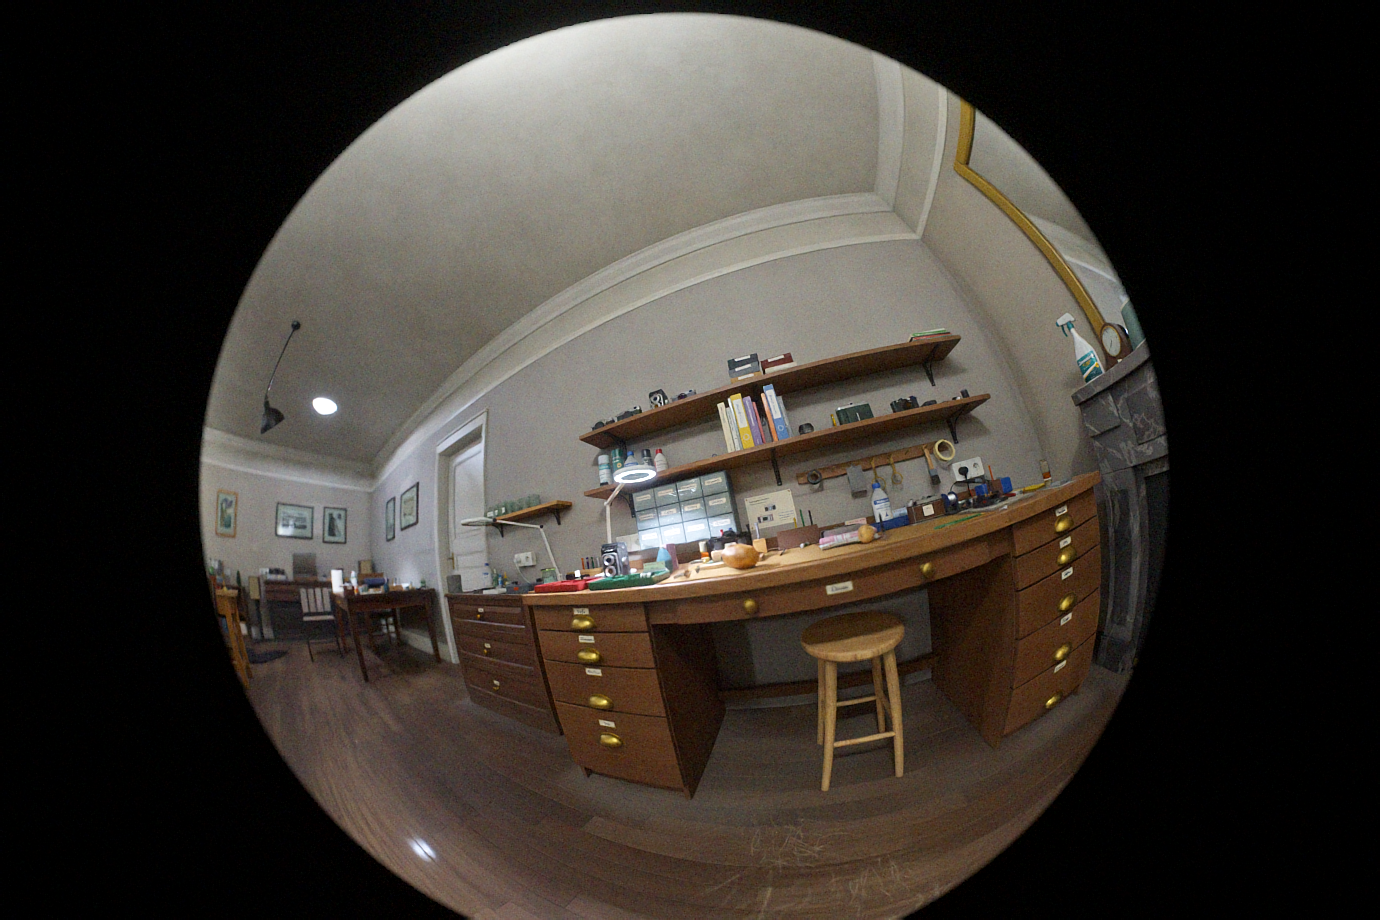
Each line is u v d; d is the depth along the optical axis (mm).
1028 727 271
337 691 782
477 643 1218
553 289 1708
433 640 1837
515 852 294
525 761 764
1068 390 481
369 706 812
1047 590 342
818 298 1222
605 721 691
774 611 593
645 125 692
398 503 2602
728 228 1406
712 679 1041
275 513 1431
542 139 635
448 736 820
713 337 1391
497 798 513
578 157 811
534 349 1898
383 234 681
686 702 767
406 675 1418
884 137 573
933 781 350
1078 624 257
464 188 728
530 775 681
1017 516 396
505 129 490
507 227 1104
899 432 1037
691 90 491
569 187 984
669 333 1487
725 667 1159
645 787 660
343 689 847
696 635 998
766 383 1109
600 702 683
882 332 1095
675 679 746
